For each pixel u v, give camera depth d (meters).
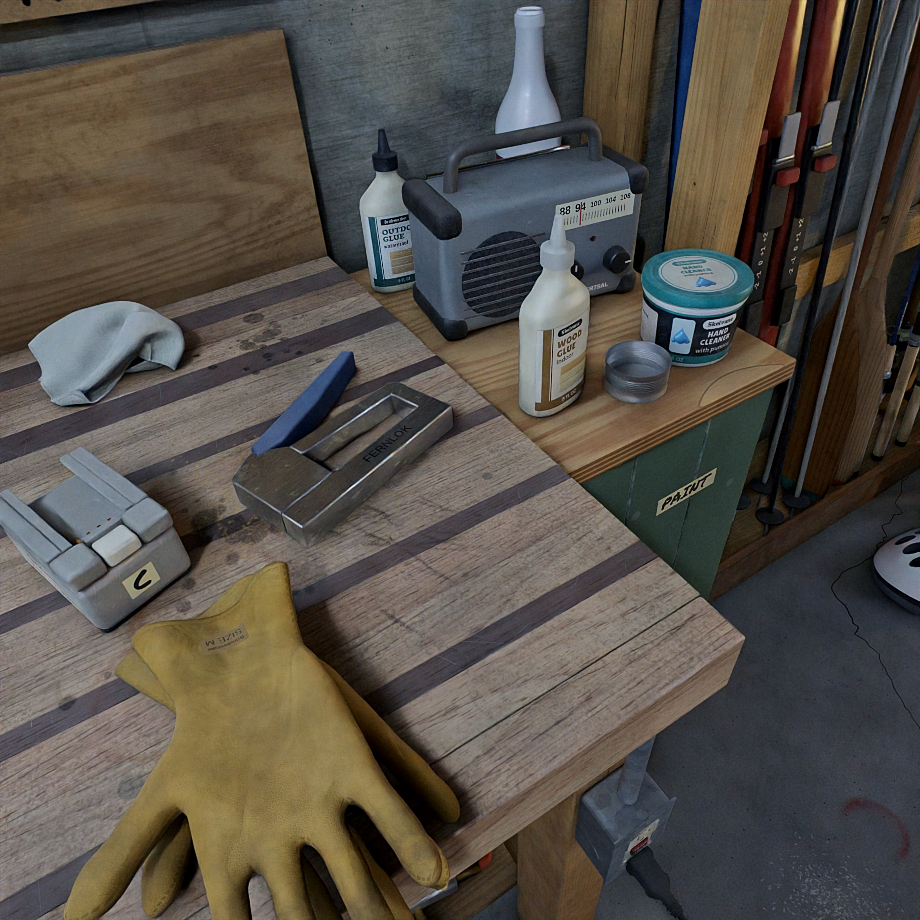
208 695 0.381
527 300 0.614
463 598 0.478
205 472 0.588
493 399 0.708
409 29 0.799
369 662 0.445
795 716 1.331
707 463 0.782
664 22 0.978
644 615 0.460
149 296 0.791
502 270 0.753
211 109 0.718
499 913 1.115
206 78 0.700
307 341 0.733
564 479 0.559
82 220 0.712
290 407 0.604
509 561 0.500
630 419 0.673
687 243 0.912
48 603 0.493
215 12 0.691
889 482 1.736
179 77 0.687
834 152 1.354
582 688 0.424
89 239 0.725
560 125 0.732
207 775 0.342
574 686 0.425
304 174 0.807
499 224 0.719
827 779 1.242
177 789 0.339
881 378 1.503
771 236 1.109
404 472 0.575
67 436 0.634
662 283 0.696
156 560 0.473
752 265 1.120
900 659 1.408
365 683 0.434
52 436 0.635
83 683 0.444
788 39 0.936
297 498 0.523
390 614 0.471
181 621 0.428
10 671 0.453
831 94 1.070
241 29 0.711
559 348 0.630
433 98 0.861
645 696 0.418
